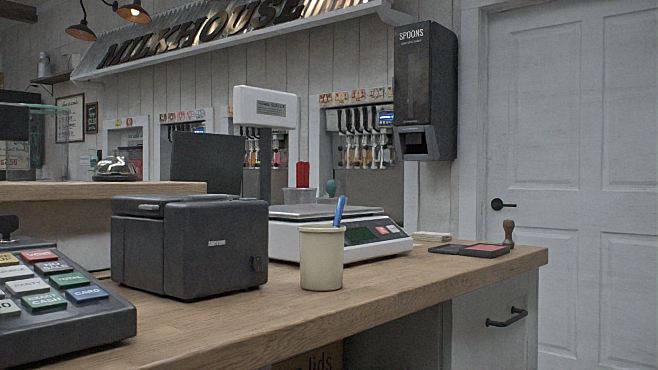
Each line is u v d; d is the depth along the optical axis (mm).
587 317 2440
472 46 2694
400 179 3132
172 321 598
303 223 961
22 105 670
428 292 828
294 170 3503
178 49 3888
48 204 844
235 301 694
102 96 5193
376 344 1024
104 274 874
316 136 3377
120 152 5204
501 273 1044
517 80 2646
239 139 1285
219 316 620
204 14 3923
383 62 3066
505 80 2681
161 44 4056
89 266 895
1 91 5685
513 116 2665
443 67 2639
